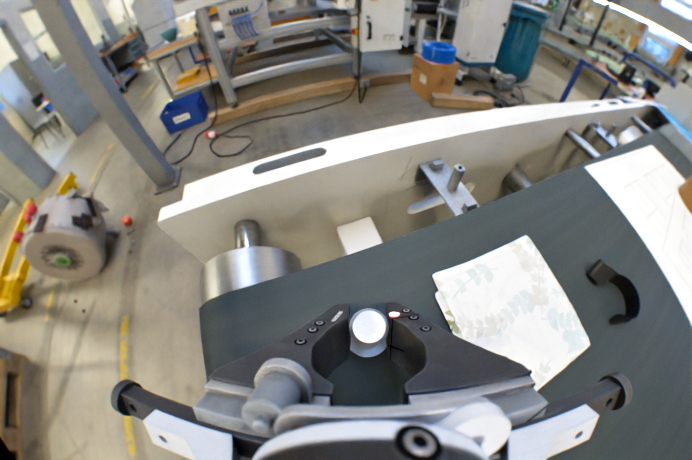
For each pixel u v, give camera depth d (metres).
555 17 2.935
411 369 0.093
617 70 0.912
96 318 0.846
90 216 0.912
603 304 0.153
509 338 0.147
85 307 0.872
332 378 0.142
